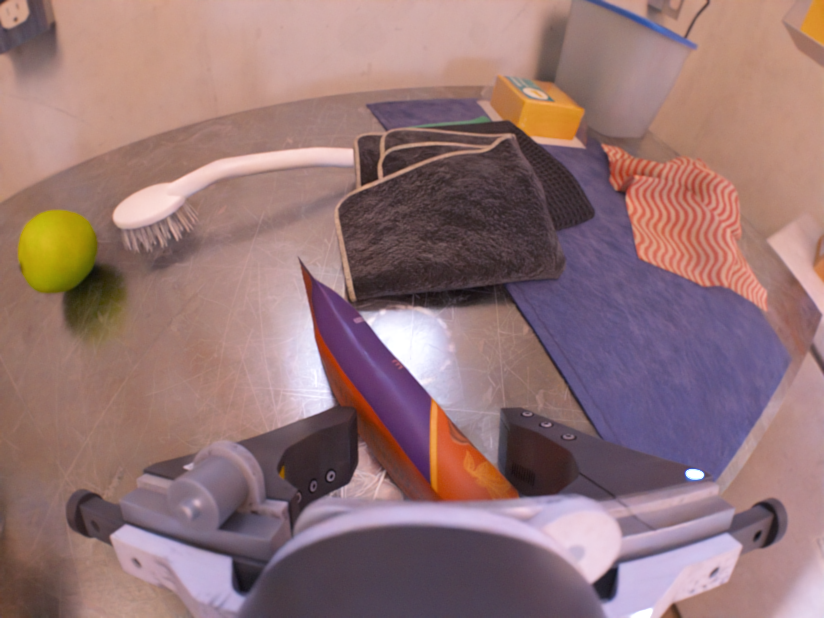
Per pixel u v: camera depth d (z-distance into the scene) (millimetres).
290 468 101
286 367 212
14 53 189
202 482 56
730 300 288
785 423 431
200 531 55
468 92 487
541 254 251
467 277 243
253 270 253
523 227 259
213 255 258
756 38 569
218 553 58
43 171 319
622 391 220
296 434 112
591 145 430
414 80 489
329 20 370
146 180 310
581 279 276
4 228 260
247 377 206
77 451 159
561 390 220
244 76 384
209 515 55
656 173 349
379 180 293
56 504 136
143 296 230
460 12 418
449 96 468
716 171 918
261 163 266
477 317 247
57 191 298
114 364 197
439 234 258
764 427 208
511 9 433
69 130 307
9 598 88
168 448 174
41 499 135
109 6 227
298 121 389
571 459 93
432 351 229
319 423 125
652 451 195
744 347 254
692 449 196
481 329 242
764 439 478
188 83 355
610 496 67
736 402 219
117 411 180
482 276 245
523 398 215
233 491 62
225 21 316
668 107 744
